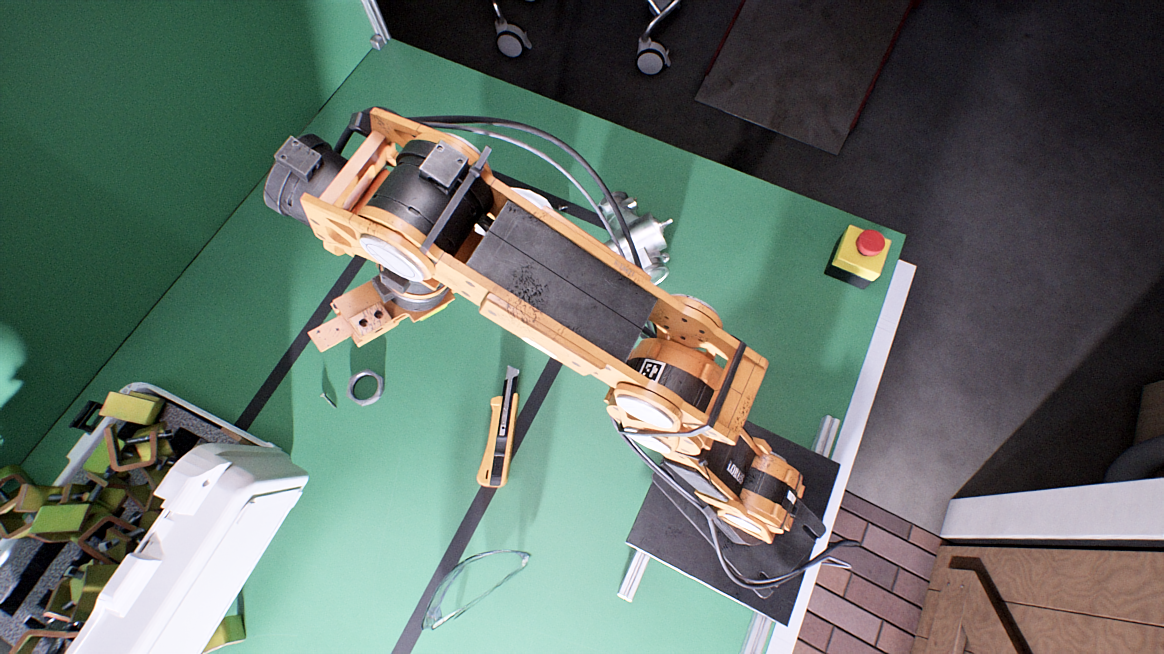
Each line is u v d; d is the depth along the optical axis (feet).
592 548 2.407
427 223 0.973
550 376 2.690
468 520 2.454
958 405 5.000
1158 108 6.186
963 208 5.748
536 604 2.330
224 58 2.646
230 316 2.828
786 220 2.992
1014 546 3.950
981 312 5.325
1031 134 6.079
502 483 2.451
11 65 1.956
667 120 6.213
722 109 6.237
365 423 2.619
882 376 5.107
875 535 4.616
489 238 1.037
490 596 2.343
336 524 2.456
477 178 1.023
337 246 1.255
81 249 2.422
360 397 2.665
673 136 6.132
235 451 1.718
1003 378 5.086
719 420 1.146
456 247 1.047
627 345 1.099
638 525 2.357
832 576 4.509
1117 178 5.858
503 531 2.437
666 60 6.274
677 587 2.347
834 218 2.992
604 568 2.377
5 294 2.232
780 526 1.810
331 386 2.687
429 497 2.493
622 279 1.119
